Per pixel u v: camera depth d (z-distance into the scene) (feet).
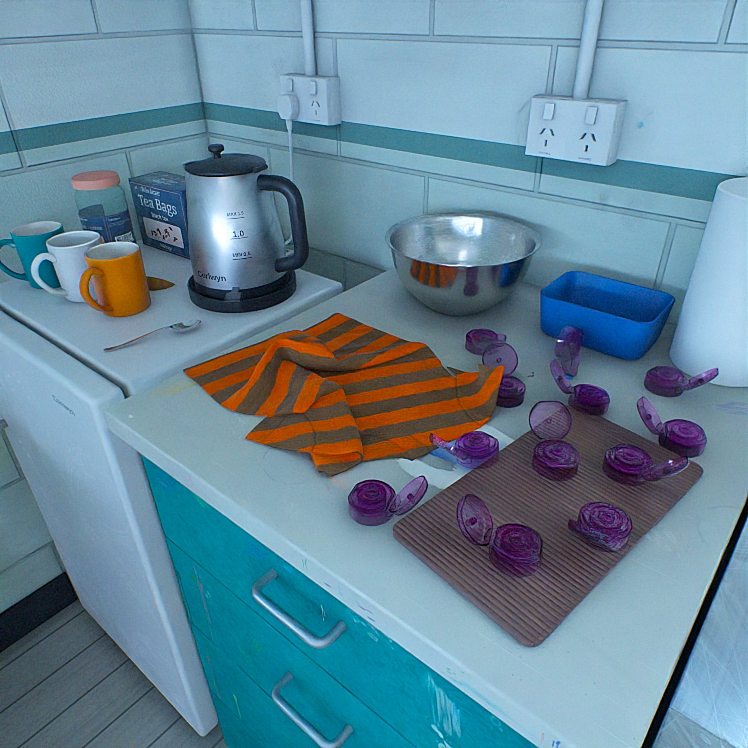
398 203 3.488
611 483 1.828
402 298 3.006
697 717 1.249
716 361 2.261
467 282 2.539
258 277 3.006
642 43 2.360
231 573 2.275
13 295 3.260
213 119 4.244
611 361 2.464
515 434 2.063
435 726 1.715
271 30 3.555
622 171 2.612
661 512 1.723
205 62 4.046
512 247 2.958
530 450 1.965
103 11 3.543
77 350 2.745
